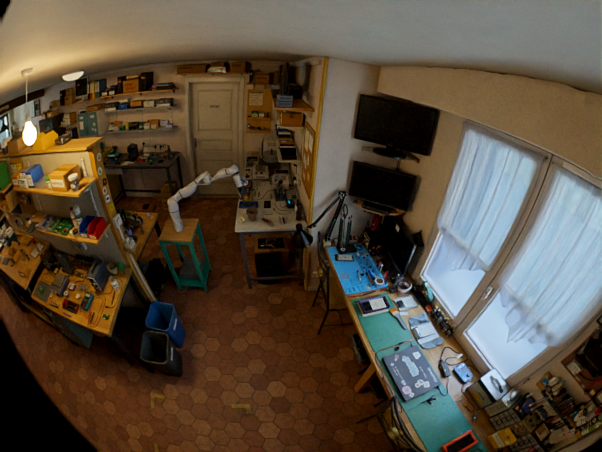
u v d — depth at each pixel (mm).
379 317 1410
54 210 790
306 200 2206
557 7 151
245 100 3363
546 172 789
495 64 620
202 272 2124
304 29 715
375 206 1864
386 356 1100
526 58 421
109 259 1132
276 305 2127
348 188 1997
